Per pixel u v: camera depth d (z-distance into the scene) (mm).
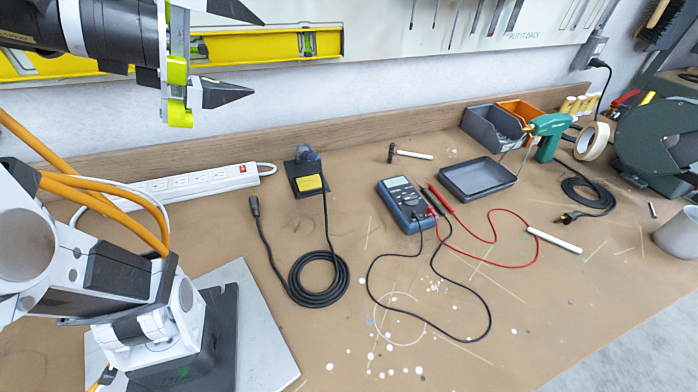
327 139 749
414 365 389
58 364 369
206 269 484
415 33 667
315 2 546
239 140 654
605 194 685
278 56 571
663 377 1191
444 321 437
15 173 140
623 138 674
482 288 483
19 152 534
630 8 918
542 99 996
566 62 969
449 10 663
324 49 597
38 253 141
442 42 711
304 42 586
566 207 650
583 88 1048
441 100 861
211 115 626
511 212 627
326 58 625
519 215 622
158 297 252
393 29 641
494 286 487
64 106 515
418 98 821
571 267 525
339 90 707
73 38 213
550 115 672
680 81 1077
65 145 556
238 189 639
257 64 578
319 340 407
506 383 379
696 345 1299
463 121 886
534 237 576
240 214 583
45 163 537
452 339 418
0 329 135
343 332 417
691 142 578
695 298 1482
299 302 443
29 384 351
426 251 536
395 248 537
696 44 1212
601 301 476
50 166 539
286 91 656
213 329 374
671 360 1244
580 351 414
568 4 787
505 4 710
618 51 1041
